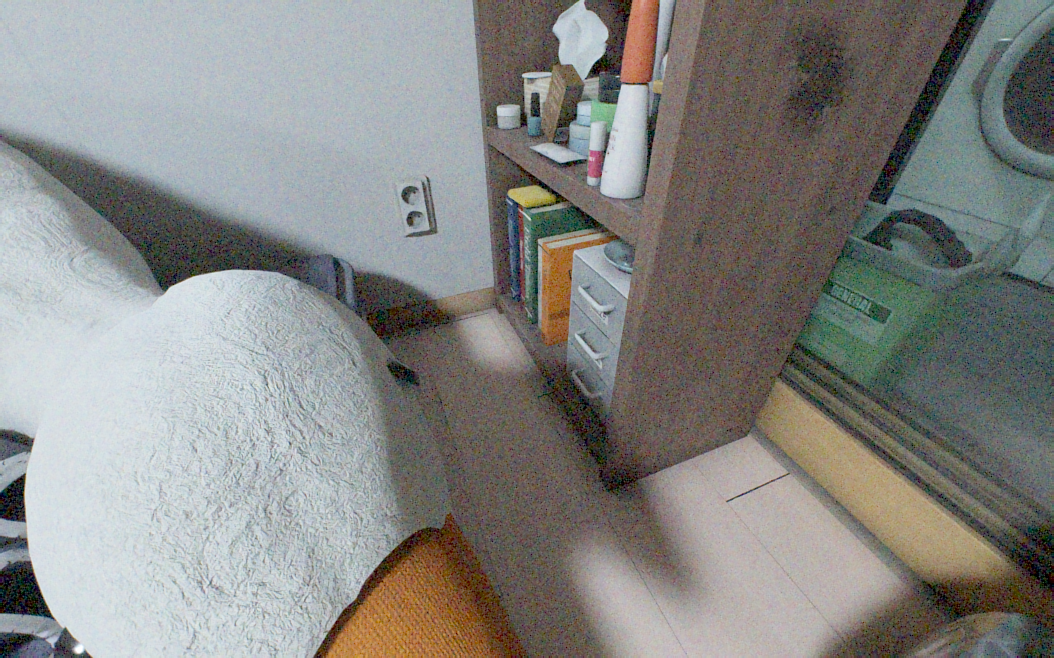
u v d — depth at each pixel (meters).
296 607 0.159
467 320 1.030
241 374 0.173
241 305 0.198
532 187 0.828
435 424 0.767
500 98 0.756
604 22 0.747
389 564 0.193
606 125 0.449
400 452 0.209
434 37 0.704
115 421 0.154
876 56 0.353
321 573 0.166
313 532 0.168
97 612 0.138
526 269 0.849
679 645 0.490
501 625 0.213
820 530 0.594
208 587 0.146
